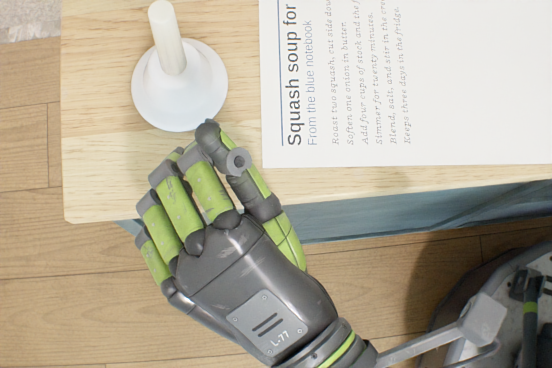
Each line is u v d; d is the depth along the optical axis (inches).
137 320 50.42
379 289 52.19
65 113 20.98
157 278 16.11
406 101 21.80
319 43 21.94
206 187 15.31
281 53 21.79
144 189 20.73
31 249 50.73
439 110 21.83
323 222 36.84
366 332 51.52
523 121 22.00
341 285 52.04
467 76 22.13
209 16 21.90
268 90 21.53
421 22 22.36
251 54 21.76
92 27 21.56
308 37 21.95
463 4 22.63
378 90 21.80
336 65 21.85
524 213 46.22
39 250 50.77
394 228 45.34
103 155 20.83
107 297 50.55
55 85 53.24
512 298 42.65
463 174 21.56
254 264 15.11
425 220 42.28
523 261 43.38
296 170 21.18
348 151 21.36
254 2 22.10
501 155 21.72
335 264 52.30
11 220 51.01
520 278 41.98
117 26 21.62
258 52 21.79
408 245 52.97
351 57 21.94
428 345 15.74
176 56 18.05
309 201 21.73
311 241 46.39
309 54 21.85
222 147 15.09
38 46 53.74
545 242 43.92
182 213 15.37
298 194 21.05
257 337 15.84
